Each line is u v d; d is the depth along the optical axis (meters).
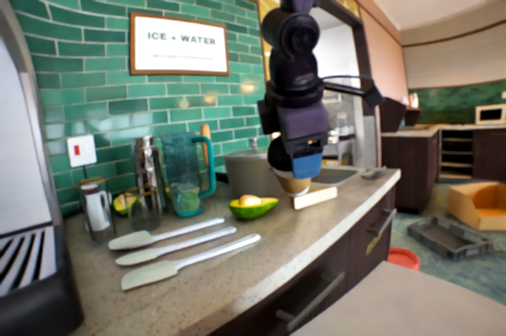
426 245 1.775
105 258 0.392
